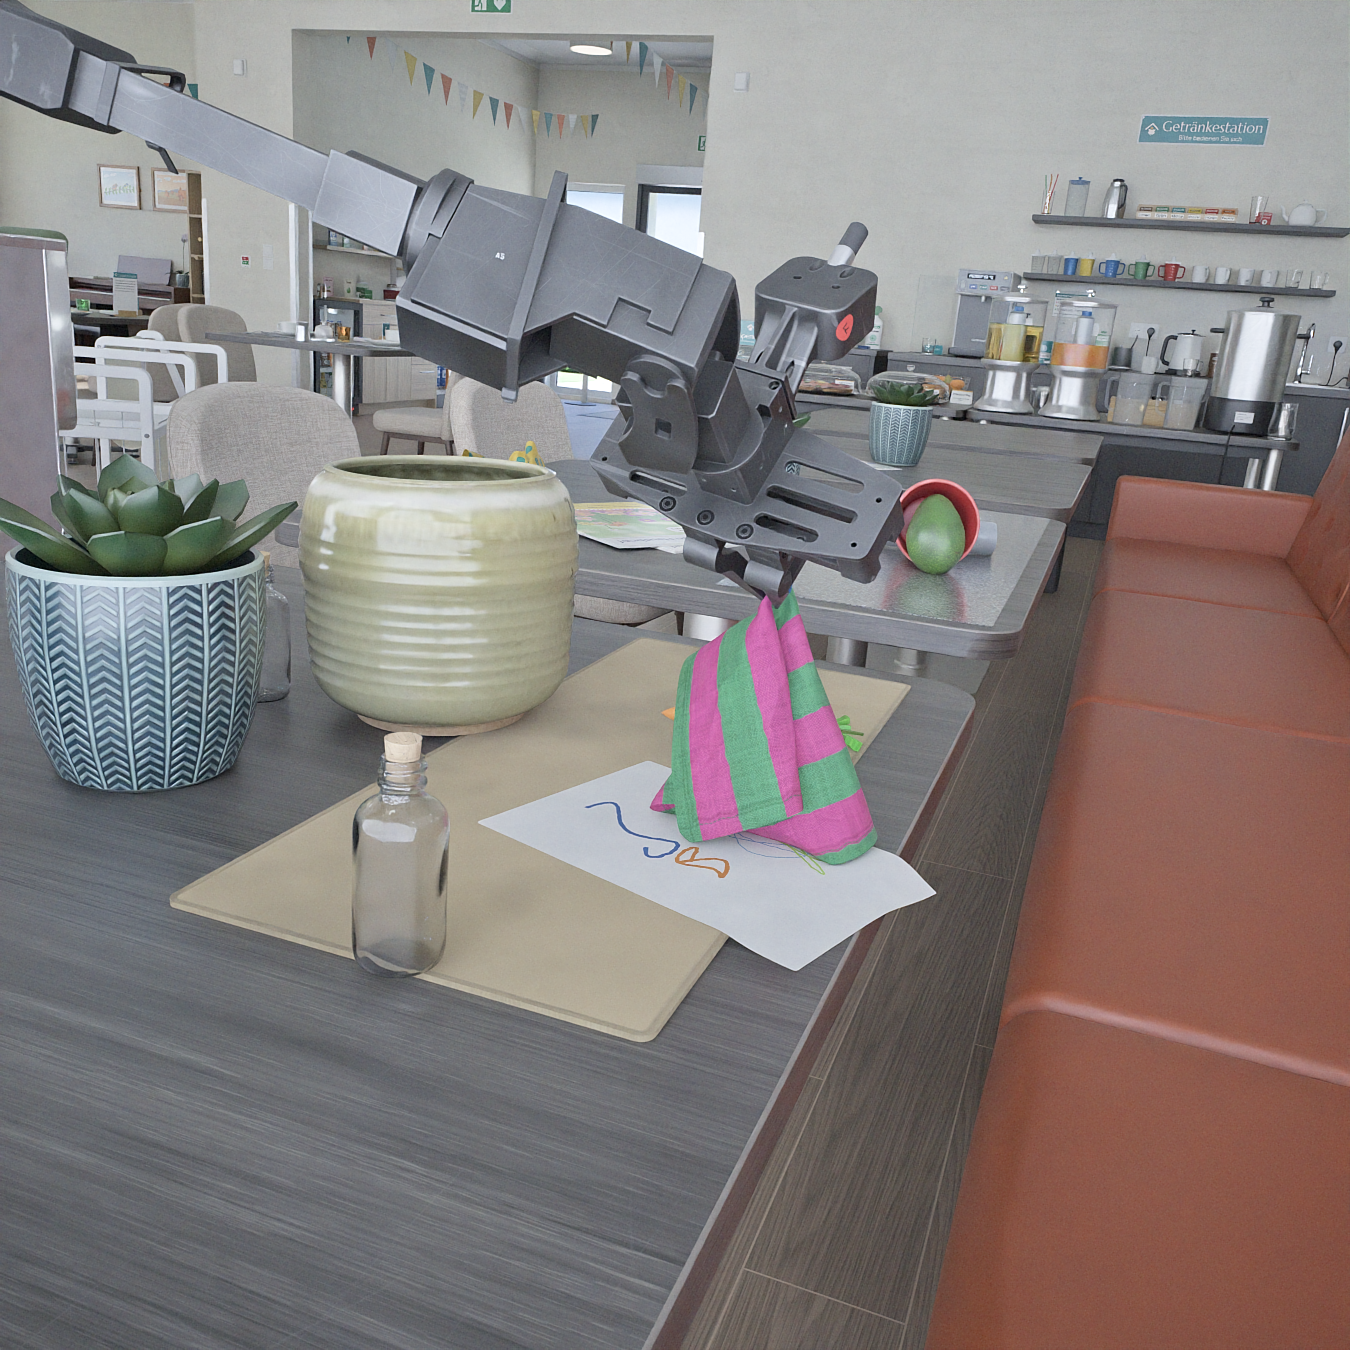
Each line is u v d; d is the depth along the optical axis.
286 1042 0.473
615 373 0.482
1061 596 5.211
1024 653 4.216
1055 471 2.775
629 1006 0.510
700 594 1.313
